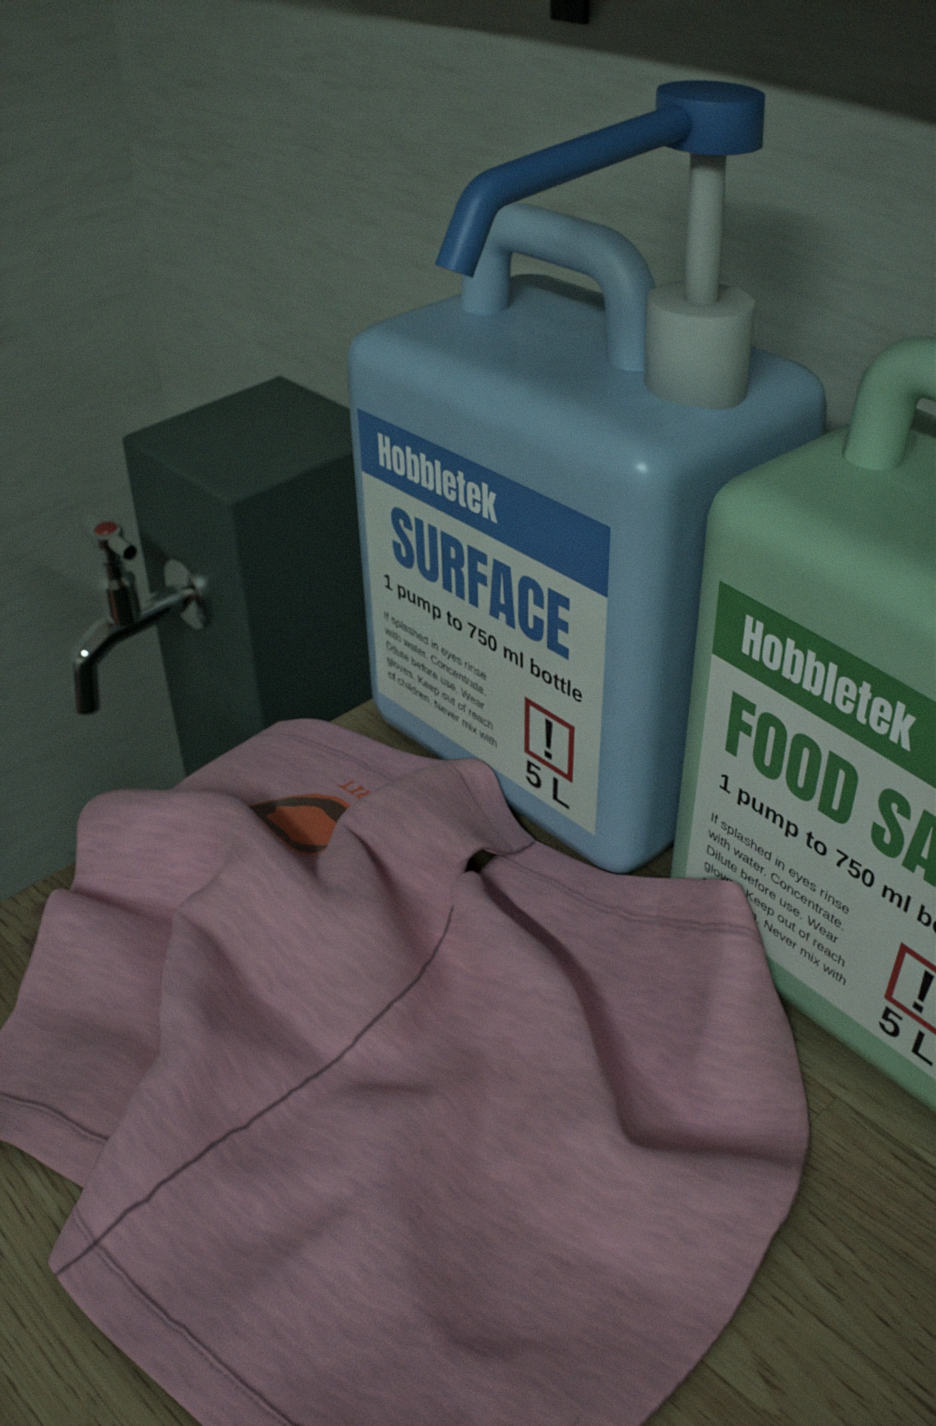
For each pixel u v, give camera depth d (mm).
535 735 601
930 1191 477
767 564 448
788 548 439
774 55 544
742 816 515
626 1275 456
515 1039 531
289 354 966
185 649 992
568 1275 457
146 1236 467
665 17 578
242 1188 484
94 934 577
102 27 937
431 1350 425
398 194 789
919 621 406
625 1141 468
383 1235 460
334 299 891
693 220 471
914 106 504
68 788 1286
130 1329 440
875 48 503
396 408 569
